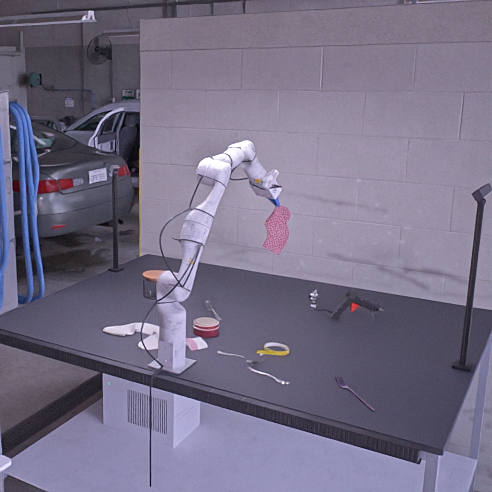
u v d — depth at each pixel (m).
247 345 2.564
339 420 2.012
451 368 2.351
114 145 10.376
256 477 2.912
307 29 3.192
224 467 2.988
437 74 2.926
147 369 2.371
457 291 3.053
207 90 3.537
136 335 2.671
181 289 2.277
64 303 3.047
